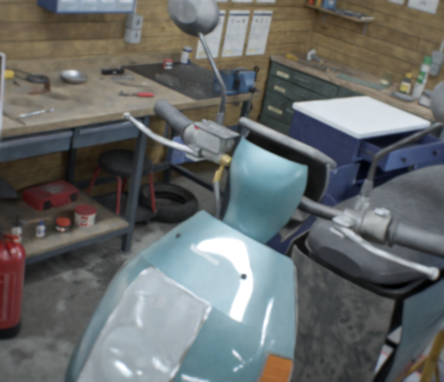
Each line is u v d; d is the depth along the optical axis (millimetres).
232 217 1142
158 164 4608
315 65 4994
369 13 5146
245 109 4139
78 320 3181
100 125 3261
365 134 3627
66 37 3679
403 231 1038
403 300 1608
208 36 4543
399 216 1677
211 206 4591
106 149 4253
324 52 5466
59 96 3312
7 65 3442
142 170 3882
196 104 3692
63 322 3145
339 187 3613
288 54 5122
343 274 1588
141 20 3962
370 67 5228
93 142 3284
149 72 4016
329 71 5002
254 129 1133
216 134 1171
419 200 1785
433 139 3994
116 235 3685
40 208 3647
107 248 3827
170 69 4171
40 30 3535
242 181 1112
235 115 5153
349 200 1765
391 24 5049
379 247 1527
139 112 3378
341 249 1524
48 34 3583
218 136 1169
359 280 1561
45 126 2965
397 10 4996
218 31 4600
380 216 1055
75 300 3320
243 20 4757
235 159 1136
